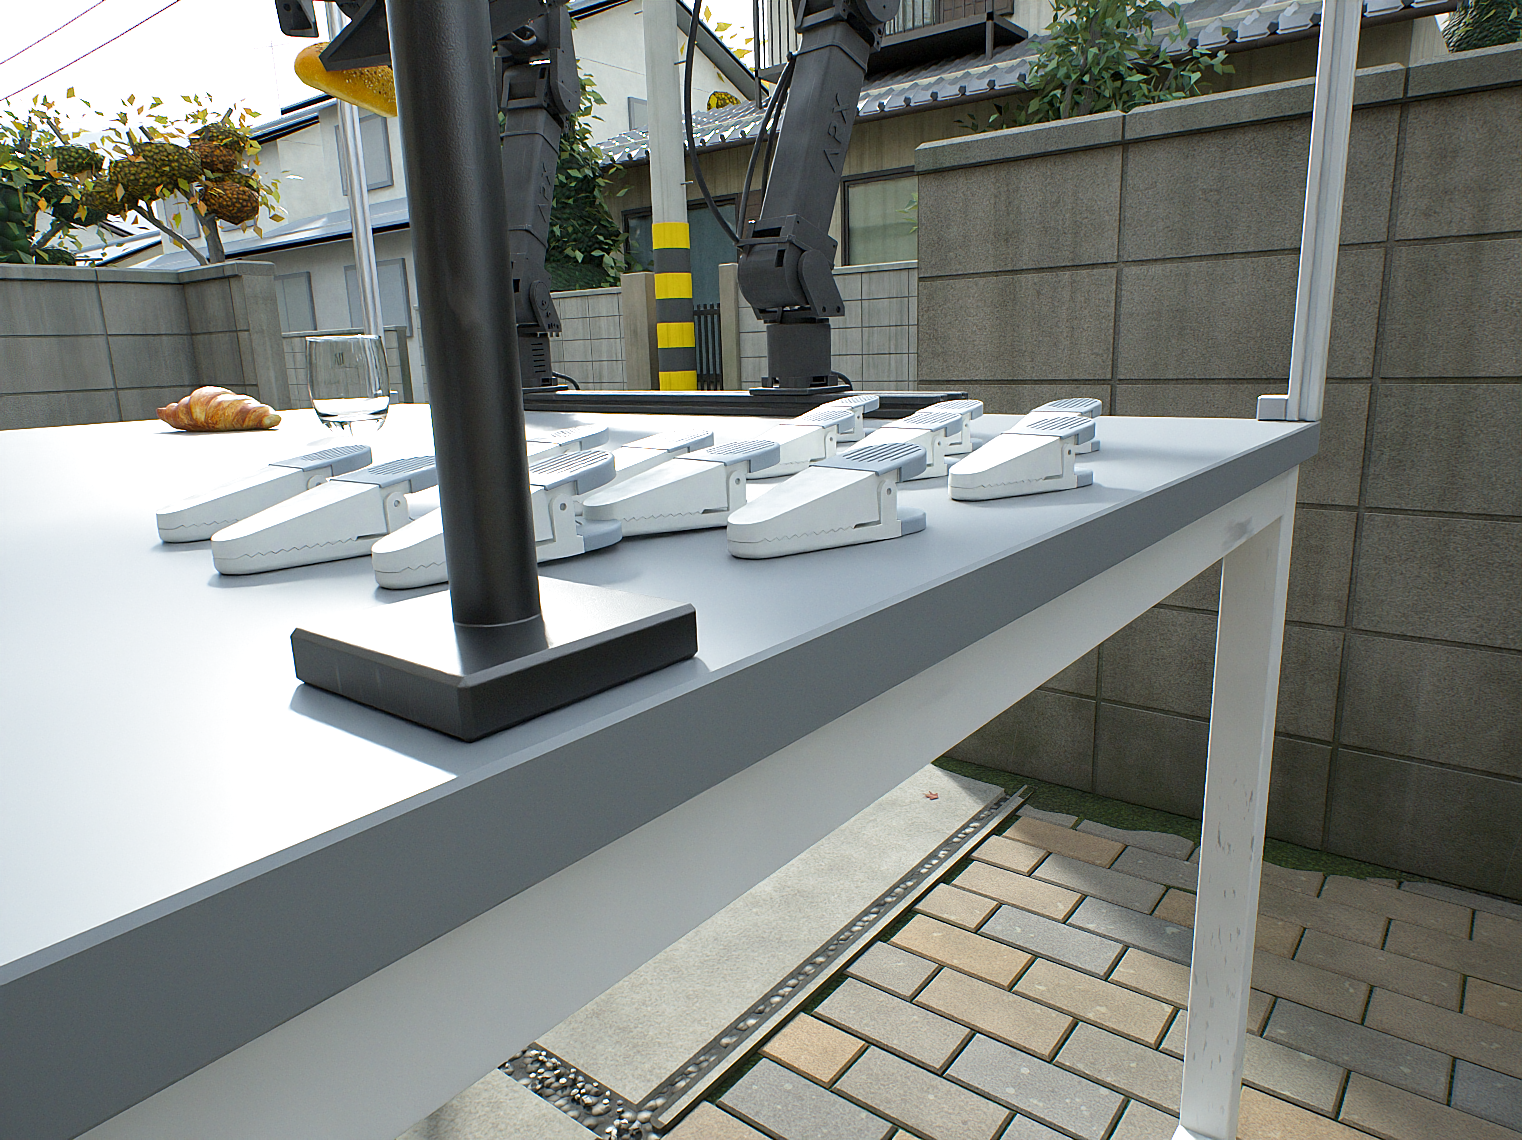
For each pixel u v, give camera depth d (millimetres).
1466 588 1490
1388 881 1603
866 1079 1209
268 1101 146
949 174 1859
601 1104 1189
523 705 175
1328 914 1518
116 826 142
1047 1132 1118
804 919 1549
